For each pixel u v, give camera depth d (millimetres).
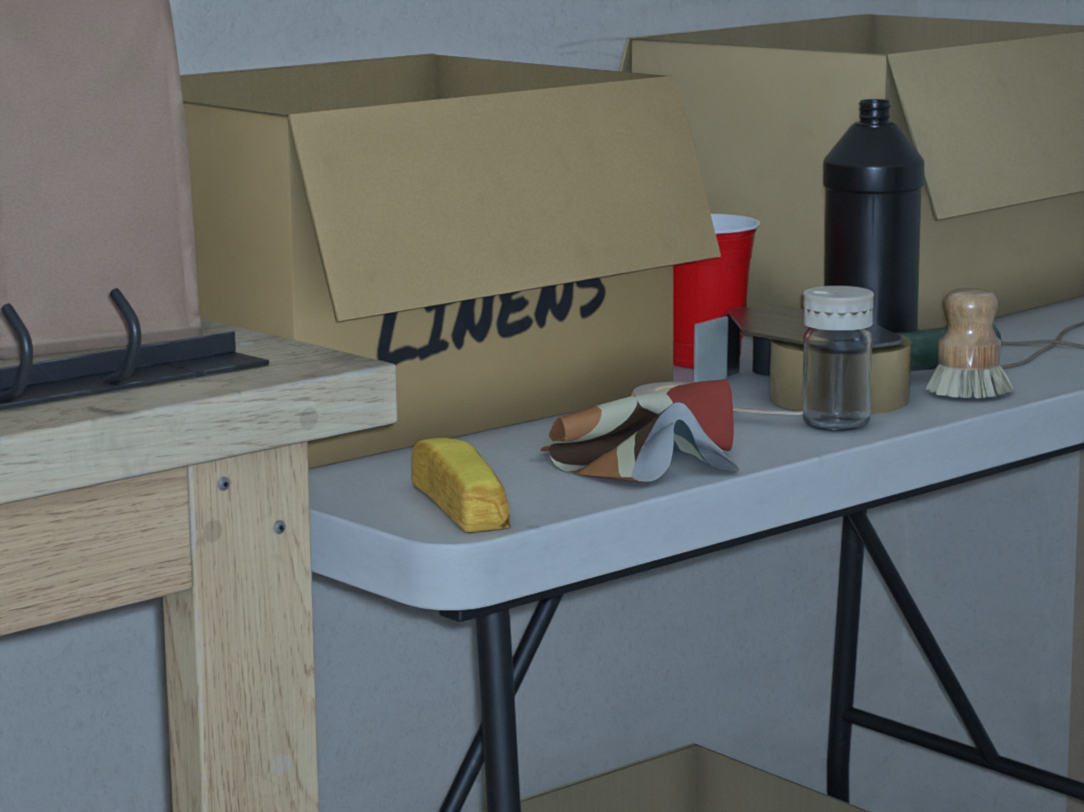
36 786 2157
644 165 1944
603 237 1904
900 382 1967
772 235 2269
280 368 1531
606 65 2466
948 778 2909
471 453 1693
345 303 1741
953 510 2839
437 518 1674
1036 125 2271
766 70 2242
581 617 2567
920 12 2761
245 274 1810
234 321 1830
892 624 2911
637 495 1726
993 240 2306
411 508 1699
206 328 1657
